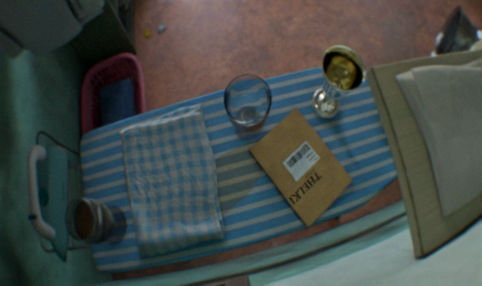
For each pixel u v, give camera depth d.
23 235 0.747
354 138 0.699
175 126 0.703
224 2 1.822
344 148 0.693
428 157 0.265
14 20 0.613
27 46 0.742
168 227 0.643
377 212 1.304
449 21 1.592
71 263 1.039
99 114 1.638
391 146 0.282
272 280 0.482
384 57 1.716
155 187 0.668
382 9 1.820
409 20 1.804
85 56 1.553
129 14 1.738
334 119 0.711
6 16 0.570
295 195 0.663
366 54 1.719
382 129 0.704
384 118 0.286
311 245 0.925
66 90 1.327
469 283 0.128
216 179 0.677
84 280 1.101
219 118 0.714
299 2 1.818
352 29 1.766
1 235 0.609
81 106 1.436
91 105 1.525
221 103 0.724
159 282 0.937
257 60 1.705
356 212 1.481
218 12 1.801
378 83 0.286
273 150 0.689
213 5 1.817
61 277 0.921
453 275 0.159
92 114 1.520
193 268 1.402
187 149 0.690
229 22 1.779
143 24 1.794
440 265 0.196
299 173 0.675
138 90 1.668
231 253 1.442
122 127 0.712
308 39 1.742
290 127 0.703
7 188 0.712
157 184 0.670
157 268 1.420
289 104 0.722
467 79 0.281
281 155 0.686
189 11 1.809
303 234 1.461
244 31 1.759
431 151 0.263
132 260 0.630
